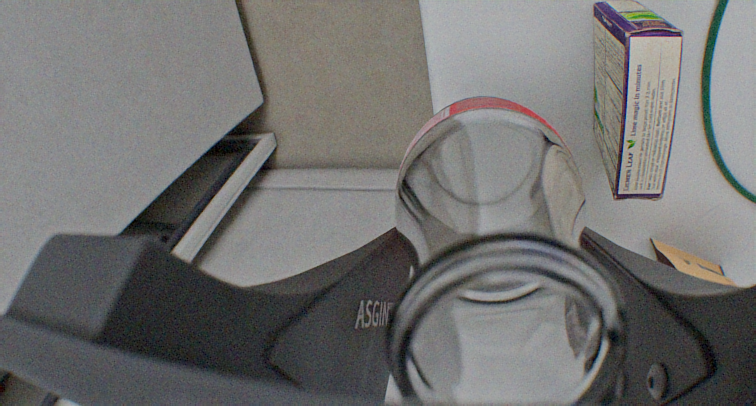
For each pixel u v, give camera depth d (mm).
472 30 235
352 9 969
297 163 1306
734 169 226
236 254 1022
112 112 672
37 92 524
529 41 229
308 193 1202
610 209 275
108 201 674
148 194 767
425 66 1006
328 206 1128
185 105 856
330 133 1204
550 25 219
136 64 715
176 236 956
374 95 1093
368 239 983
